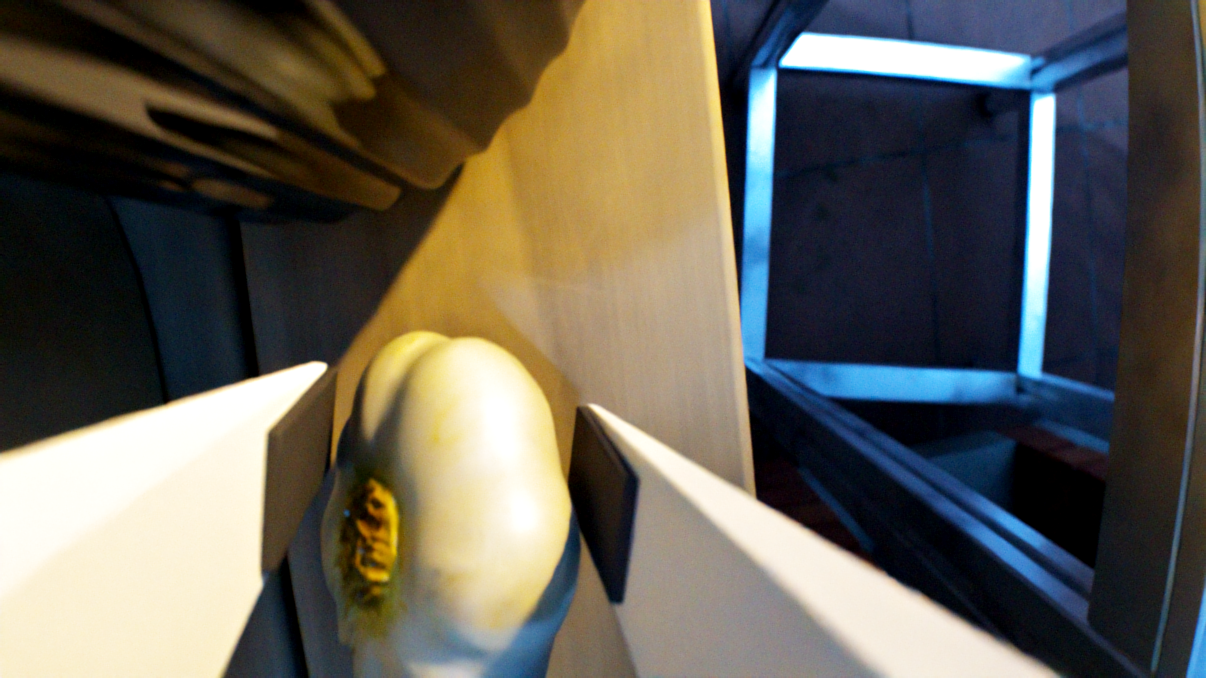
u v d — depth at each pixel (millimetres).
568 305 110
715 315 108
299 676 123
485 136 86
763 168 799
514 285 110
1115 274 902
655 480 69
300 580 118
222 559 53
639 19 105
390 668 79
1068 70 683
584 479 94
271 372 115
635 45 105
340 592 90
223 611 54
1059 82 711
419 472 78
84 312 98
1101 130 886
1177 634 139
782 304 948
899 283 932
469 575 72
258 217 84
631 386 110
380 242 111
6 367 79
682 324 108
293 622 124
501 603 73
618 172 107
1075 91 884
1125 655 163
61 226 98
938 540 287
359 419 88
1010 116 897
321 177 69
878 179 922
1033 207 774
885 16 901
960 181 912
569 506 82
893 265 931
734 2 917
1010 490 875
